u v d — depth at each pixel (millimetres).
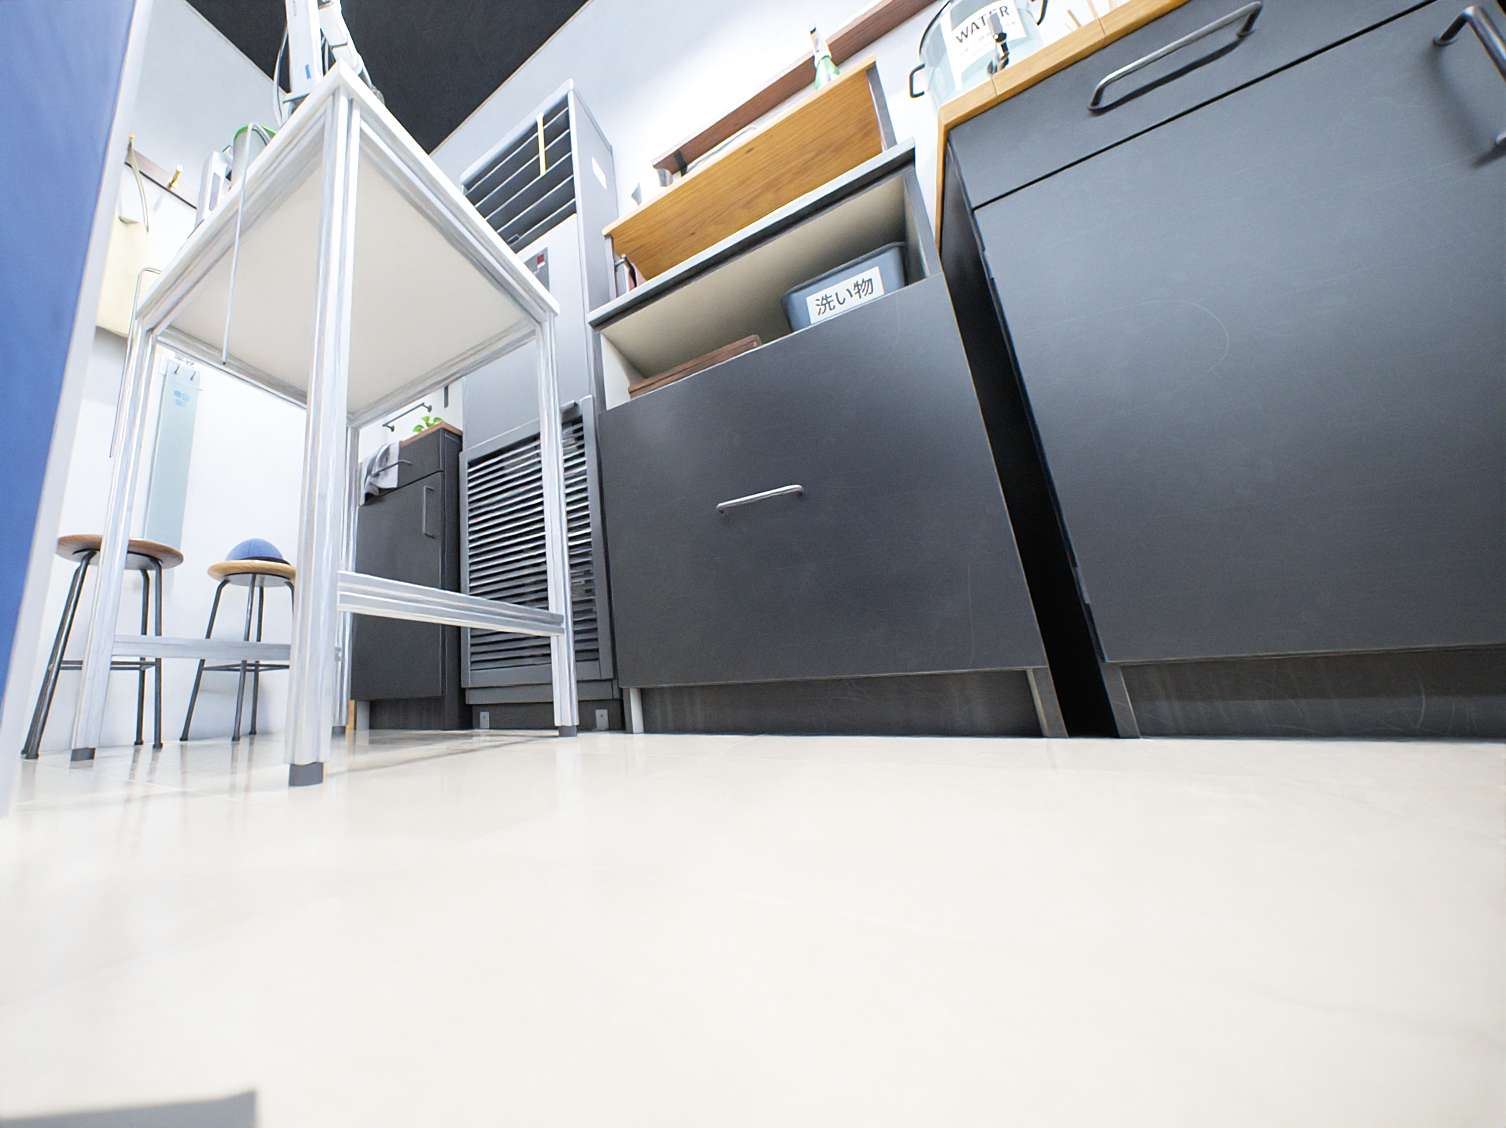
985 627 749
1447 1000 136
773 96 1476
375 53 2205
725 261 1116
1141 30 754
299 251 1105
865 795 407
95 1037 146
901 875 239
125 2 386
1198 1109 106
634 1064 126
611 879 250
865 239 1062
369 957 184
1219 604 628
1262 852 247
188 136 1937
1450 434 551
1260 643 605
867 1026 136
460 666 1522
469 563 1553
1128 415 701
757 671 928
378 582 708
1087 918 190
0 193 250
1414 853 238
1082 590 702
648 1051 130
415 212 1028
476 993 159
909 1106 110
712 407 1061
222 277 1163
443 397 2250
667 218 1433
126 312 1601
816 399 939
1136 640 664
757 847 289
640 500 1129
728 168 1302
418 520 1627
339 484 680
